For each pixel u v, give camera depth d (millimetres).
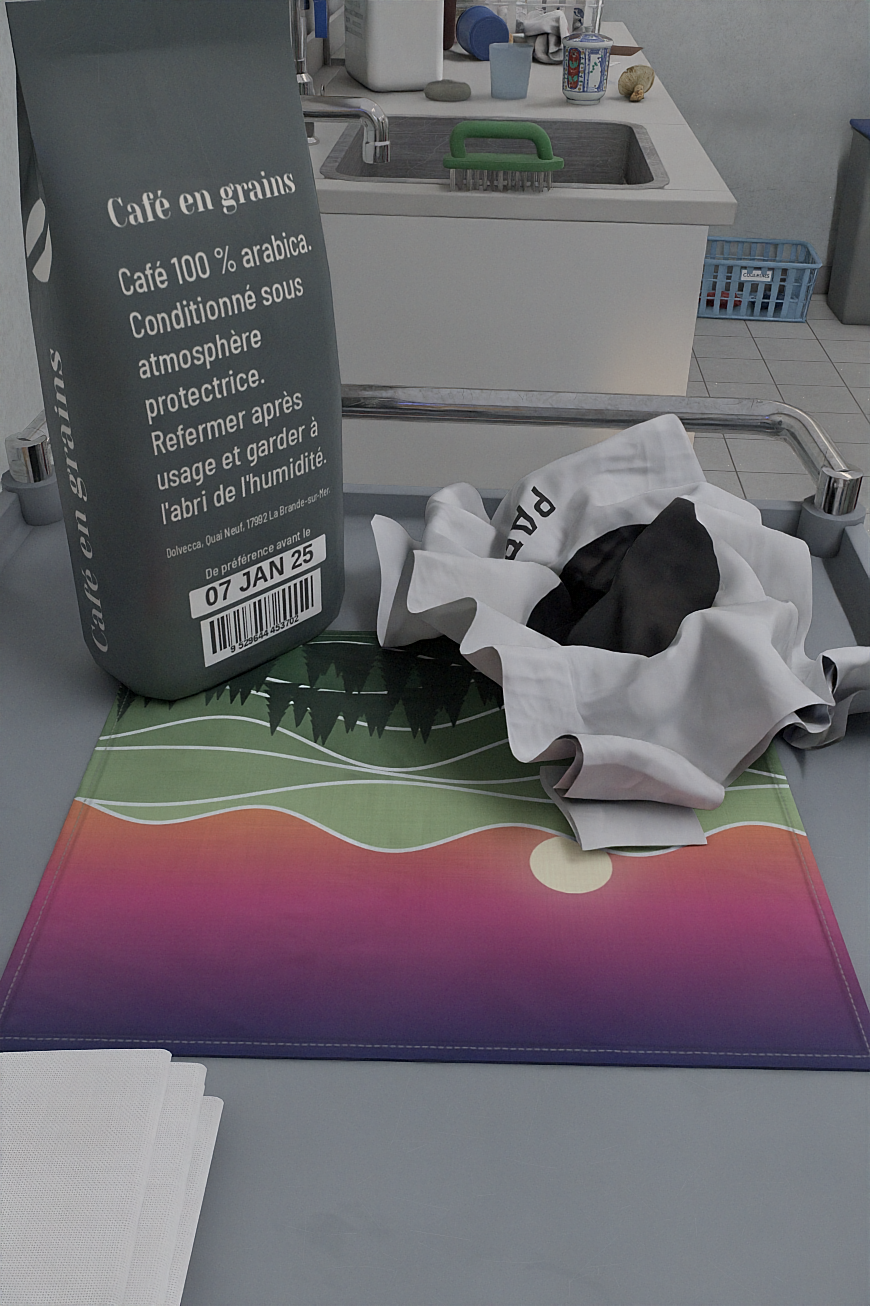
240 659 595
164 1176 350
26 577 691
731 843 511
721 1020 433
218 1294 350
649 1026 430
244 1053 418
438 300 1480
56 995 437
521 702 517
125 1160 347
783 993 444
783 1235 368
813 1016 435
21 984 441
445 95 1923
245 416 534
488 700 595
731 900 483
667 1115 402
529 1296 351
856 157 3701
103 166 465
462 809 527
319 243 542
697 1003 439
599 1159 388
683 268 1442
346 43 2073
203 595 559
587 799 523
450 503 683
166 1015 431
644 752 493
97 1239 327
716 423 766
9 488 731
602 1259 360
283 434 554
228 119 501
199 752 557
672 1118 401
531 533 650
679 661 530
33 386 962
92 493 524
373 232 1439
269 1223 368
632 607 589
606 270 1449
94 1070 372
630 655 548
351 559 715
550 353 1509
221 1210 371
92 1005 434
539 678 521
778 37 3708
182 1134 362
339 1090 408
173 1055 418
